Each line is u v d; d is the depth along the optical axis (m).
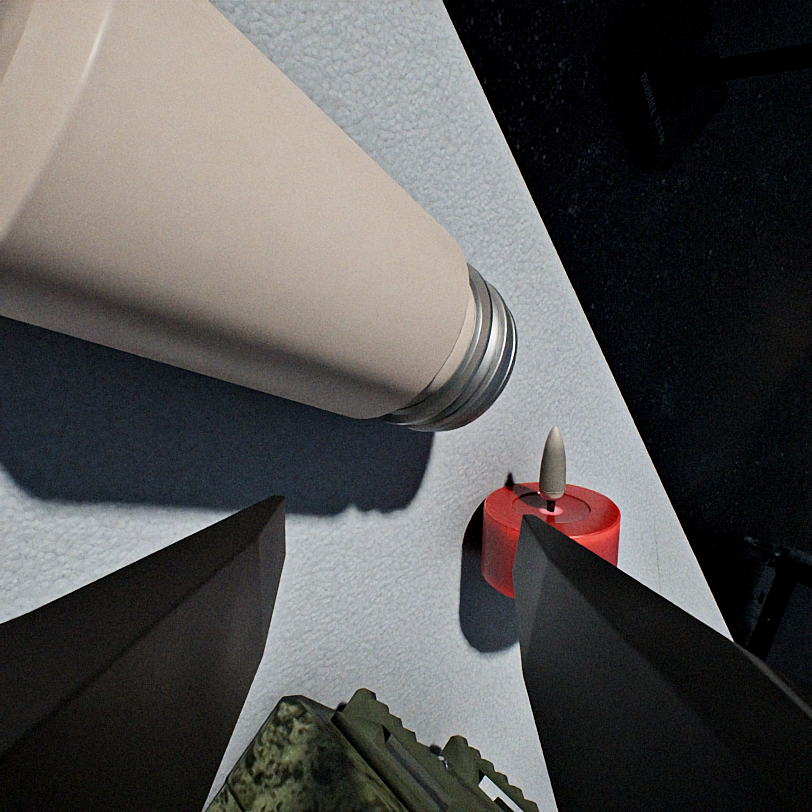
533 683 0.078
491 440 0.210
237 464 0.160
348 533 0.185
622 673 0.056
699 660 0.052
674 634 0.056
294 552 0.176
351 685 0.200
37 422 0.132
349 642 0.195
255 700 0.181
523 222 0.196
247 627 0.074
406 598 0.205
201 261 0.092
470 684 0.234
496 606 0.232
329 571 0.185
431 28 0.163
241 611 0.071
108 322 0.096
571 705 0.066
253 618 0.076
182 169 0.084
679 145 1.353
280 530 0.087
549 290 0.209
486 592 0.227
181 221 0.087
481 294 0.145
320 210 0.101
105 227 0.082
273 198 0.095
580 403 0.232
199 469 0.155
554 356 0.218
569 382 0.226
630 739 0.054
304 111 0.102
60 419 0.135
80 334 0.100
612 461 0.251
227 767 0.180
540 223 0.201
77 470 0.139
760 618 1.888
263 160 0.093
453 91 0.171
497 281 0.195
